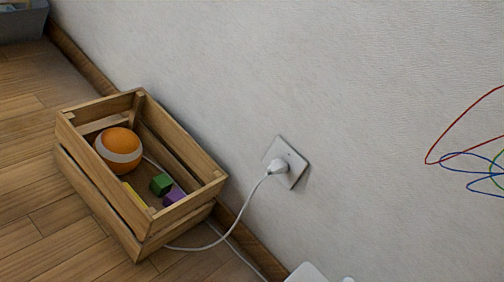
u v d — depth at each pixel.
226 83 0.933
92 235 0.946
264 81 0.861
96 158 0.887
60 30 1.311
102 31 1.179
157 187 1.055
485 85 0.602
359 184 0.793
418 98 0.670
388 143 0.728
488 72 0.594
